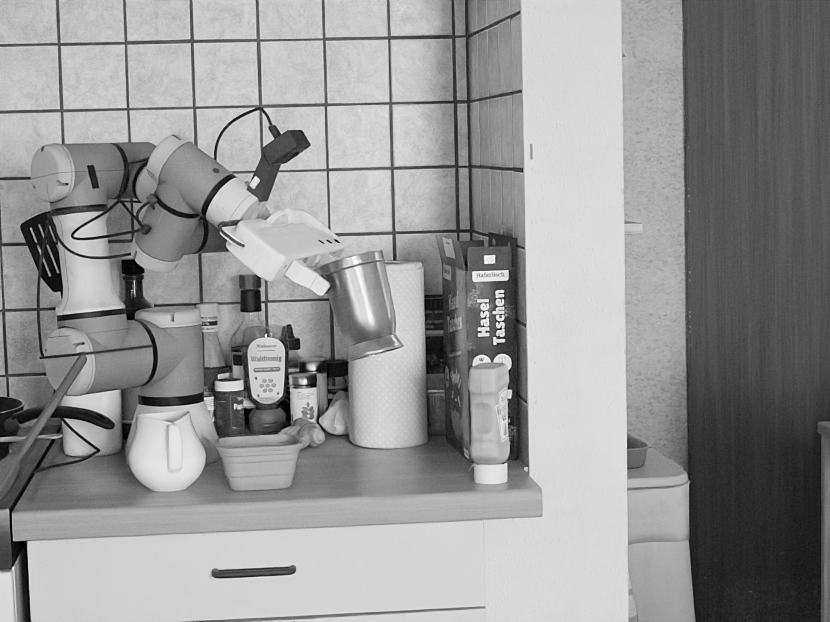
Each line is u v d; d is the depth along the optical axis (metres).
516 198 2.231
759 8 4.190
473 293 2.228
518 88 2.183
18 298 2.595
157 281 2.615
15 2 2.553
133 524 2.020
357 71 2.617
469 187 2.650
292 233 1.997
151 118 2.590
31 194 2.582
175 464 2.070
